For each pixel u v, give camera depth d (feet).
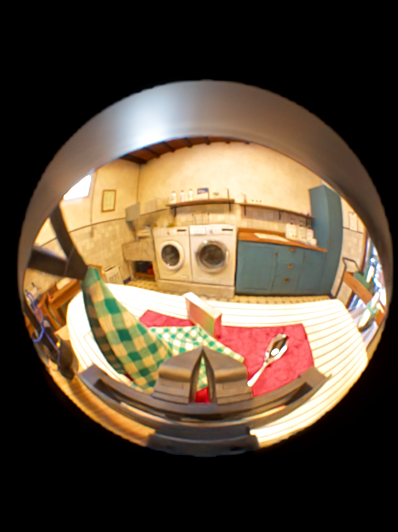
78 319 0.541
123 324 0.202
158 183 6.257
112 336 0.168
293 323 0.675
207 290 5.829
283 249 4.323
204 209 6.436
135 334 0.224
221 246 4.939
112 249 5.795
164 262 5.966
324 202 2.699
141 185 6.498
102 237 4.795
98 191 3.294
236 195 5.676
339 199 1.784
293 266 4.428
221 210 6.238
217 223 6.590
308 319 0.646
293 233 5.000
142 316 0.856
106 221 4.822
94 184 2.674
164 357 0.288
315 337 0.445
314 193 3.325
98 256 4.681
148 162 5.529
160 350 0.287
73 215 2.157
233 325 0.796
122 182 4.888
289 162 3.420
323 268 3.842
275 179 4.504
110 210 4.829
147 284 7.227
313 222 4.454
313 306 0.764
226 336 0.699
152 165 5.641
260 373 0.362
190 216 6.785
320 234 3.916
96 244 4.408
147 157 4.891
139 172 5.997
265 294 5.580
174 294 6.234
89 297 0.168
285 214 5.250
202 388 0.339
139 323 0.258
